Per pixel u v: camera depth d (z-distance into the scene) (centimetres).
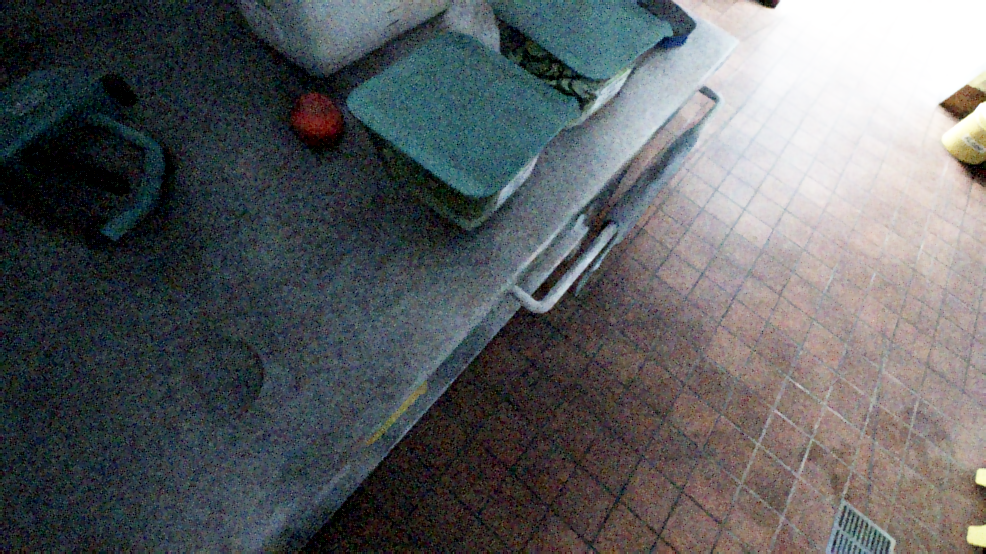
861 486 132.3
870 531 126.4
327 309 39.9
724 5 253.6
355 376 37.6
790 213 182.2
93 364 34.7
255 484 32.8
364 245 43.6
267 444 34.1
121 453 32.3
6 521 29.5
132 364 35.2
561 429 125.5
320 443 34.8
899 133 222.4
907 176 206.9
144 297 37.8
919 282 175.9
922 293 173.4
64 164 39.3
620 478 121.9
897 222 190.6
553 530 113.2
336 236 43.6
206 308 38.2
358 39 52.8
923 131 226.8
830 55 247.0
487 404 125.3
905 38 271.3
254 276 40.3
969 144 213.5
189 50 51.9
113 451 32.3
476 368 129.7
